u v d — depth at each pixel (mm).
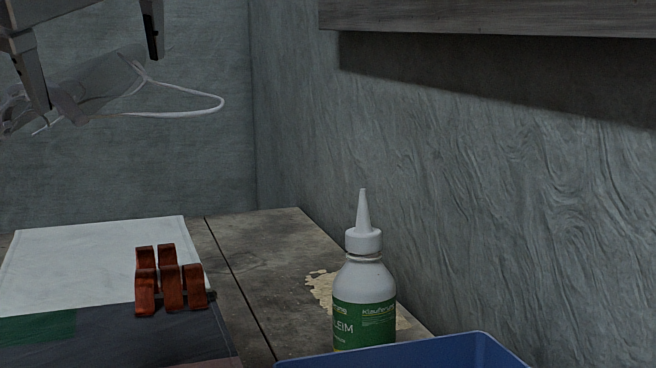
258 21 1384
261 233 1045
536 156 508
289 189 1258
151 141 1512
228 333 706
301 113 1131
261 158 1478
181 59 1481
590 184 452
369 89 823
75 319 744
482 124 578
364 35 823
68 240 1016
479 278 607
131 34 1455
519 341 553
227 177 1553
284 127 1253
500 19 479
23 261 927
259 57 1406
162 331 712
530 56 504
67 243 1002
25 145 1478
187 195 1550
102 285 839
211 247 983
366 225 559
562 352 498
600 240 448
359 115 865
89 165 1505
